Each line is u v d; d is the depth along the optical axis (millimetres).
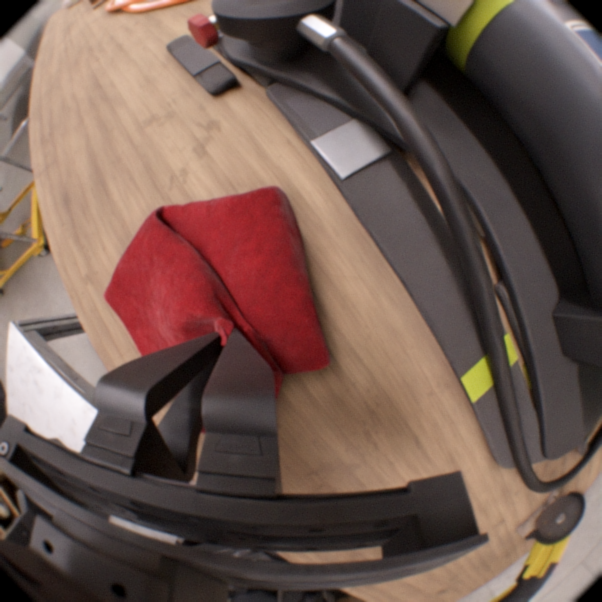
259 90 157
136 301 156
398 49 101
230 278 148
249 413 69
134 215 160
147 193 160
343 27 128
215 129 158
